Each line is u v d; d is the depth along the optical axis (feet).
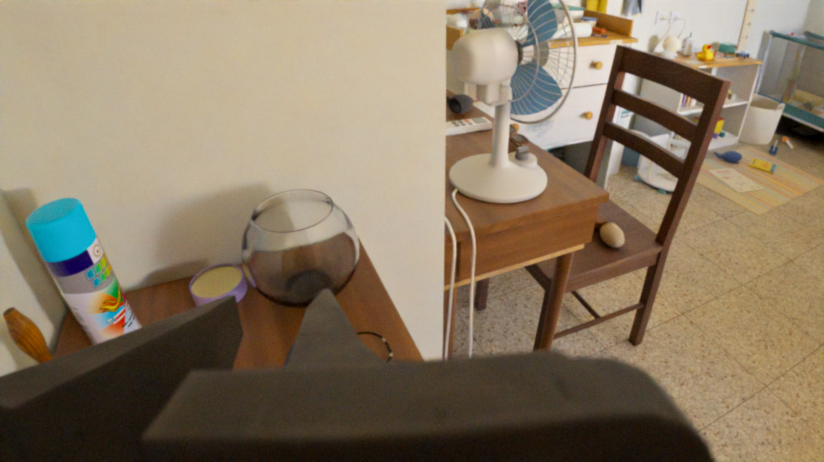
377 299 1.980
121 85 1.643
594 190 3.192
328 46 1.884
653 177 8.250
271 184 2.108
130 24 1.548
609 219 4.623
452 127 4.070
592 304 5.687
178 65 1.693
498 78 2.753
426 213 2.543
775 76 10.962
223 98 1.828
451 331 3.405
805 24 10.365
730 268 6.152
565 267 3.537
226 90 1.816
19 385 0.168
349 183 2.264
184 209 2.004
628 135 4.501
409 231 2.563
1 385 0.167
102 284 1.582
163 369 0.237
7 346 1.442
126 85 1.651
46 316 1.795
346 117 2.081
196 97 1.783
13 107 1.508
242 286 1.995
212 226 2.099
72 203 1.482
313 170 2.154
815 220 7.125
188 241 2.089
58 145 1.650
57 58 1.497
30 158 1.625
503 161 3.215
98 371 0.191
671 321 5.362
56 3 1.404
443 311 3.279
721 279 5.963
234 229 2.152
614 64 4.474
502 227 2.918
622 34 6.412
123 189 1.848
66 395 0.172
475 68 2.637
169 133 1.812
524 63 2.898
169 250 2.074
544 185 3.179
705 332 5.171
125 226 1.931
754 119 9.542
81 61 1.539
